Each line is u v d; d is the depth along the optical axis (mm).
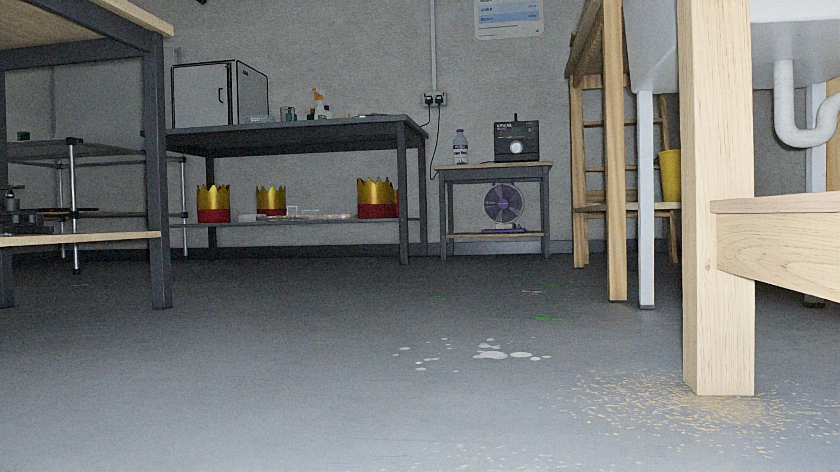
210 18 3876
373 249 3745
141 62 3866
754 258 601
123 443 619
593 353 978
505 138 3169
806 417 637
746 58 706
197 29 3894
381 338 1154
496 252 3622
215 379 875
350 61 3734
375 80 3713
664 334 1111
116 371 932
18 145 2929
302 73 3788
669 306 1441
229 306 1651
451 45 3629
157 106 1595
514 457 564
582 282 2010
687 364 773
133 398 784
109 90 3912
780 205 519
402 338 1149
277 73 3815
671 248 2714
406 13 3665
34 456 583
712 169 718
